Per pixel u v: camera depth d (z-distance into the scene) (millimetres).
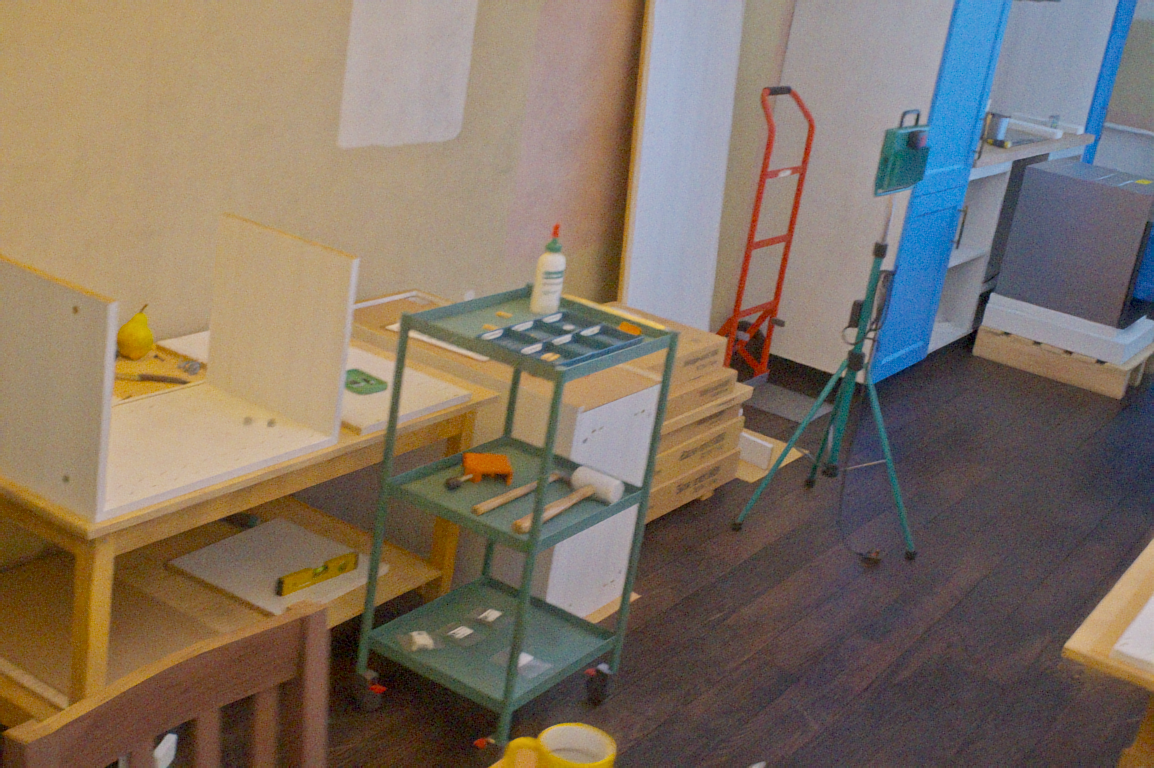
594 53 4590
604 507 3174
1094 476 5437
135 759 1530
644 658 3631
